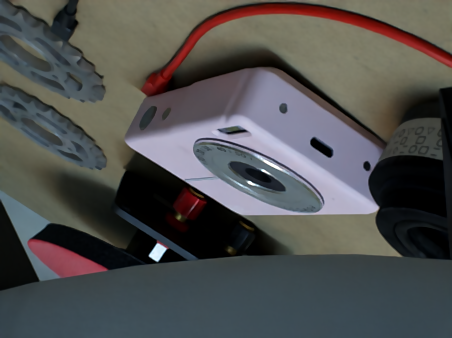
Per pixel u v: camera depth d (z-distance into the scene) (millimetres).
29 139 571
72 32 376
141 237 595
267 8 284
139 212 464
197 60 348
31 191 697
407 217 275
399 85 288
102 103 445
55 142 531
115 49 380
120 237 675
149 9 333
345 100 315
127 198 473
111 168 533
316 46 294
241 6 297
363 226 407
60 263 598
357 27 272
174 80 376
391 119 310
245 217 482
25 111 506
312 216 429
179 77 371
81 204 649
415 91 286
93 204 631
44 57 416
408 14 253
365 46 279
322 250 464
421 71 275
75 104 467
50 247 567
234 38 318
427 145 269
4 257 82
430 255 298
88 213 662
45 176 633
